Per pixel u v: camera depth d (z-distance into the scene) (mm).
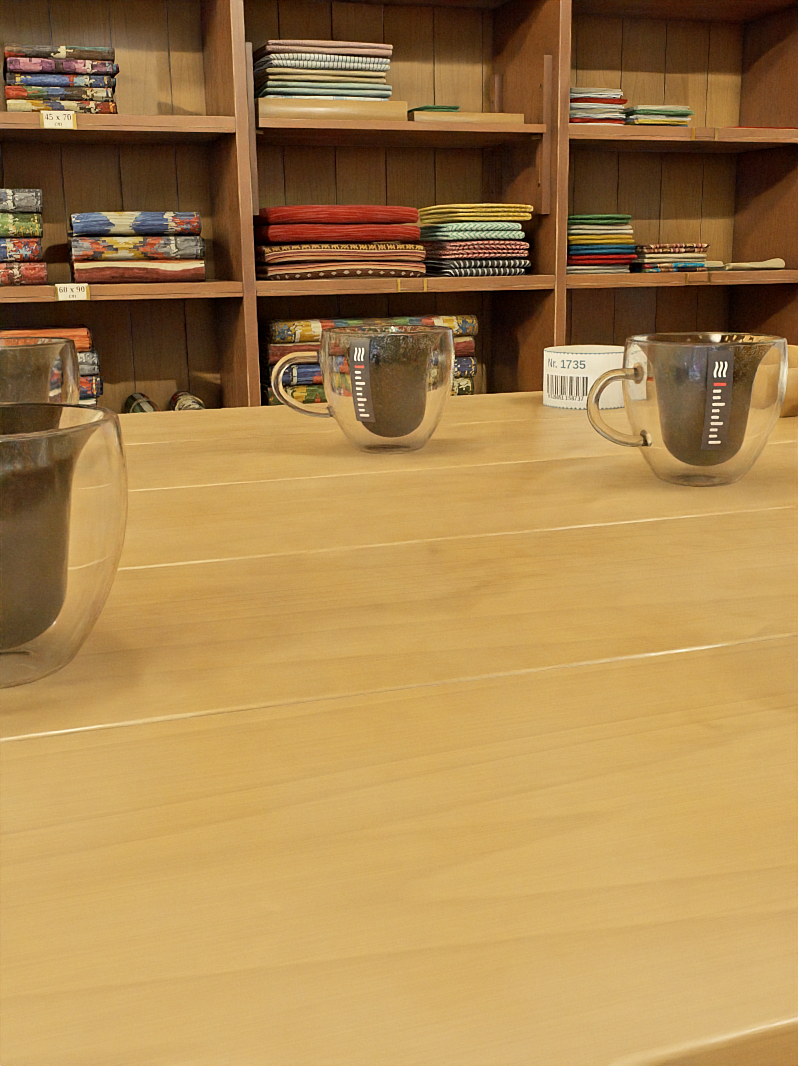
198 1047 201
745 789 294
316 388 2814
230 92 2557
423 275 2814
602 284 2894
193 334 3022
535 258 2950
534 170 2911
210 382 3064
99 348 2956
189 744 326
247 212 2580
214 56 2715
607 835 272
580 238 2894
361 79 2697
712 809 283
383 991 215
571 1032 203
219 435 889
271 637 416
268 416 991
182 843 271
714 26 3285
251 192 2574
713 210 3414
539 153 2824
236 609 450
